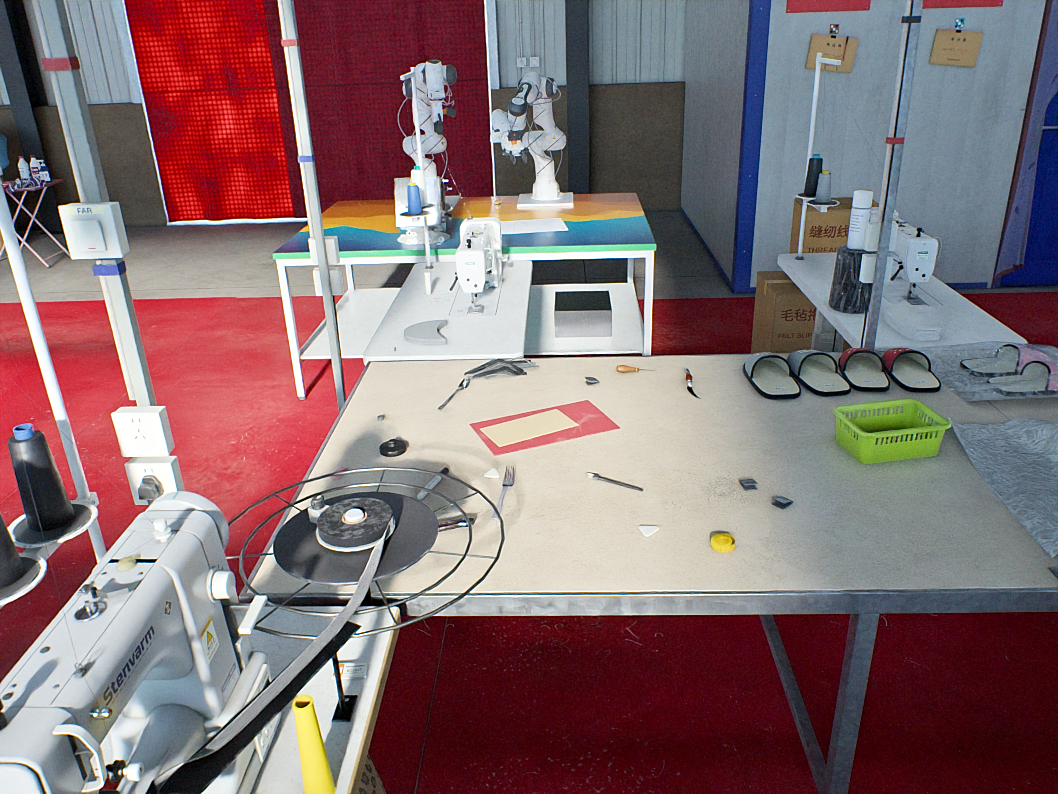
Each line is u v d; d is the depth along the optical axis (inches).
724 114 235.61
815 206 135.69
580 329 174.02
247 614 46.64
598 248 156.47
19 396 180.22
